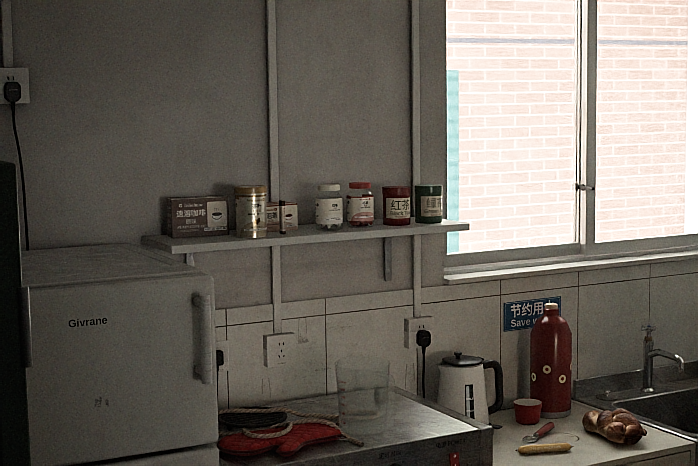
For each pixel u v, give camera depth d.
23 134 2.874
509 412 3.599
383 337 3.407
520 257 3.734
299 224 3.253
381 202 3.369
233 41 3.108
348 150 3.302
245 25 3.119
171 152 3.058
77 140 2.939
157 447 2.434
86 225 2.971
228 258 3.163
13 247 0.639
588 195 3.793
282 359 3.232
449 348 3.520
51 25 2.879
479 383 3.319
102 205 2.985
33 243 2.912
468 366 3.302
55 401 2.323
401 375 3.449
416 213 3.247
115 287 2.360
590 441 3.289
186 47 3.048
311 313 3.289
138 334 2.391
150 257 2.713
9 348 0.644
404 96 3.369
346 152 3.299
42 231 2.920
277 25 3.162
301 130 3.227
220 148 3.121
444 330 3.505
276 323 3.233
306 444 2.806
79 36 2.915
